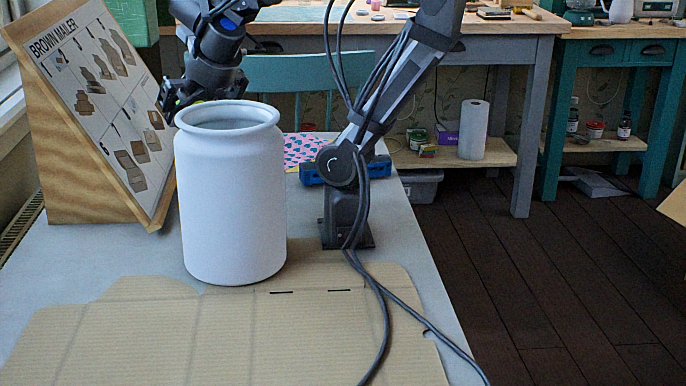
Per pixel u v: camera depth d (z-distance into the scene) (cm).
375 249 99.7
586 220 278.2
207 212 84.7
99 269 93.4
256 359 76.0
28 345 77.6
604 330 209.9
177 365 74.9
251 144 82.7
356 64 148.9
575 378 189.3
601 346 202.7
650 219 280.1
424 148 281.9
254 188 84.2
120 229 104.1
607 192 298.8
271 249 89.5
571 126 307.1
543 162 290.7
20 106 122.9
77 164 101.3
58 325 81.2
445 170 324.1
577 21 261.1
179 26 107.1
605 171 326.1
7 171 126.0
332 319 83.1
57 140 99.5
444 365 76.0
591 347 202.1
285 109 308.9
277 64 143.9
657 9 278.8
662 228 272.9
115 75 116.5
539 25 242.0
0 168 122.9
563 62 268.5
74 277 91.5
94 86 105.7
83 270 93.1
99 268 93.7
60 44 101.2
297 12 252.0
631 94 306.0
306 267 94.2
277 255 91.0
